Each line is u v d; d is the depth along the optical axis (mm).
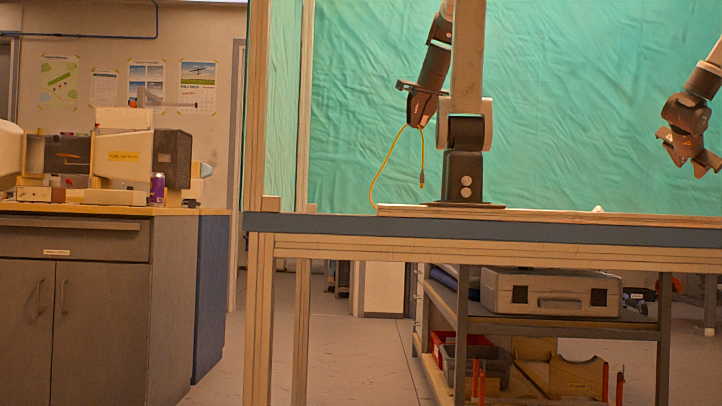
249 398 1113
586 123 2037
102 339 2361
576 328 2113
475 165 1122
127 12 5309
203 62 5300
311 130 2037
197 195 3025
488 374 2454
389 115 2037
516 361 3139
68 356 2361
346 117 2032
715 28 2037
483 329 2111
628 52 2034
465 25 1138
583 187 2034
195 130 5293
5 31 5304
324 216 1107
